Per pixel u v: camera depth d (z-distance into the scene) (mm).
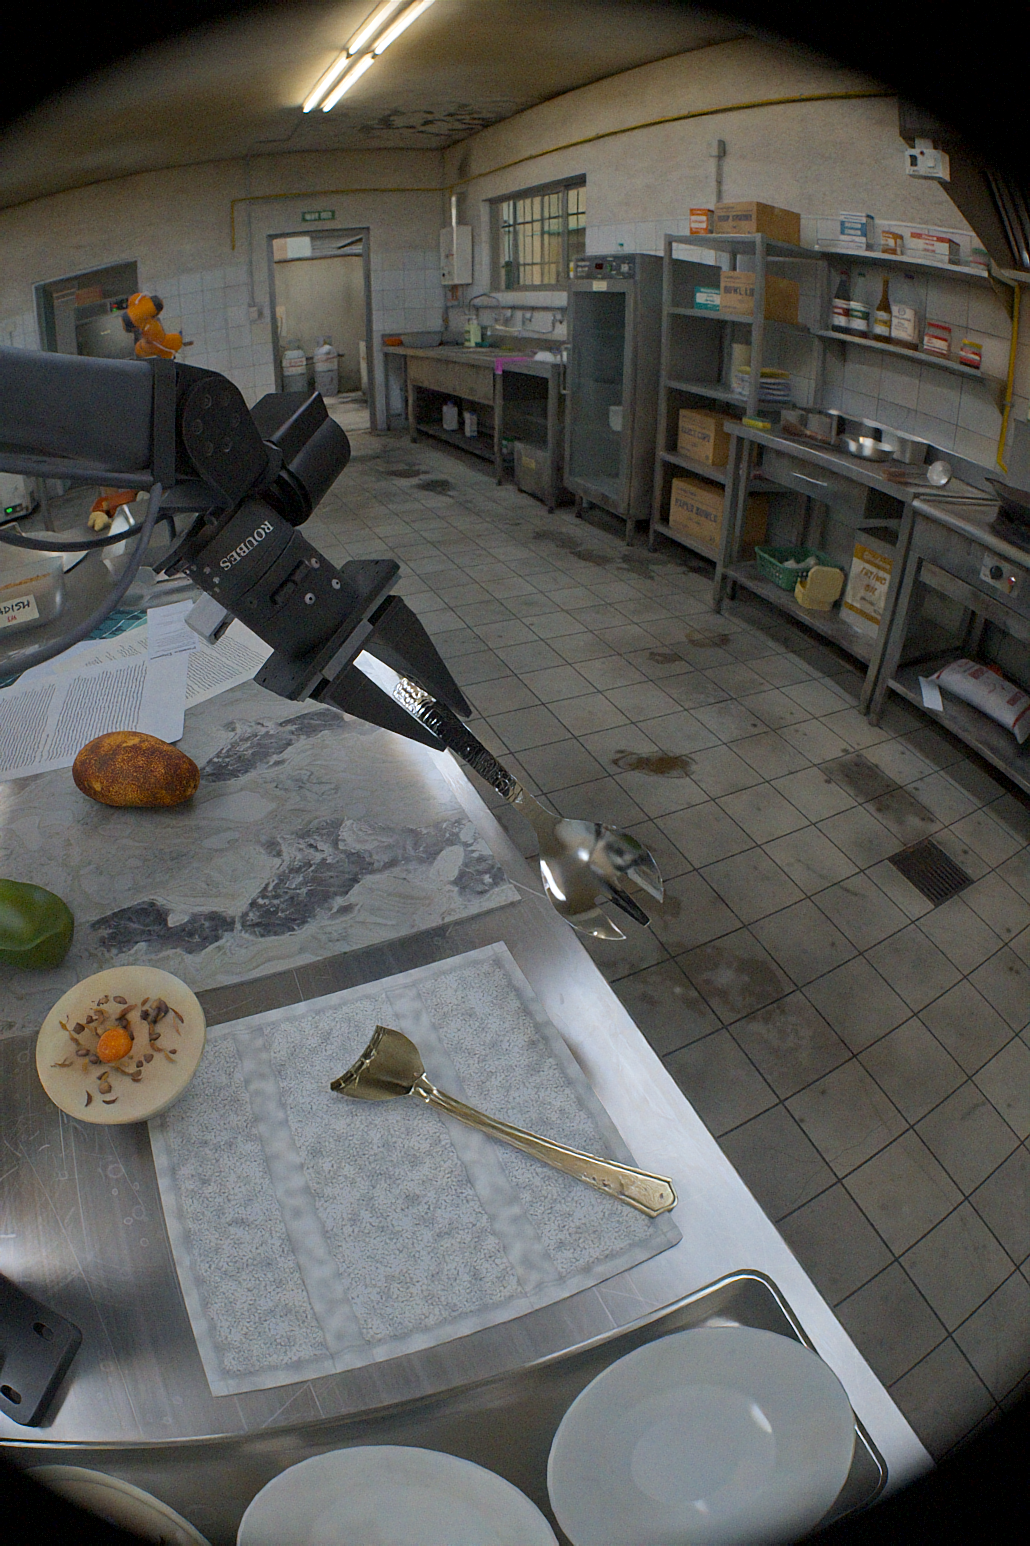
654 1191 323
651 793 1913
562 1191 329
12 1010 406
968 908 1528
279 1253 299
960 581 1673
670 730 2149
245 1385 239
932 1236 910
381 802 580
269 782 602
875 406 2306
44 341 4542
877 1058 1233
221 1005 427
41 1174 319
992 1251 850
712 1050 1290
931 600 2397
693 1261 296
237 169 4177
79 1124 350
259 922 479
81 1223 300
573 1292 284
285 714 687
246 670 759
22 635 893
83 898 492
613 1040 408
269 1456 210
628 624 2730
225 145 3652
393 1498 190
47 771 622
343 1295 283
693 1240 305
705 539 3072
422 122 3719
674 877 1665
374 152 4484
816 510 2835
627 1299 282
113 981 389
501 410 4094
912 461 2094
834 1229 965
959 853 1687
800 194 2080
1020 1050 1184
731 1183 329
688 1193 327
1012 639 2075
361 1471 187
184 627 854
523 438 5008
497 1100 374
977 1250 862
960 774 1969
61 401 224
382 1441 223
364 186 4684
